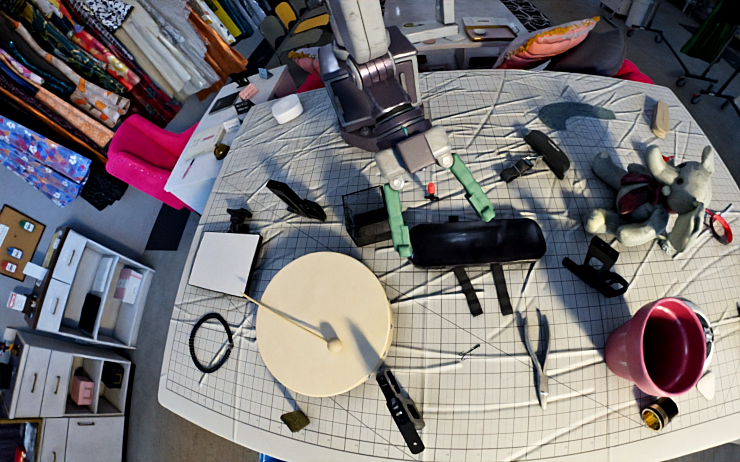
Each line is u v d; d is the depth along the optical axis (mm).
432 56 2254
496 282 422
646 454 214
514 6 2678
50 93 857
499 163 526
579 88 575
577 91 571
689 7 2127
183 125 2561
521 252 402
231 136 1165
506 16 2550
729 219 303
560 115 546
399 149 257
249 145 767
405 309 445
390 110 264
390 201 311
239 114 1245
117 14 1143
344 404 394
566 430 286
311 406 403
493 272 431
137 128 1405
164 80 1956
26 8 607
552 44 997
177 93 2180
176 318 550
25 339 801
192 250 633
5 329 784
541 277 407
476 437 324
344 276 443
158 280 1892
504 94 617
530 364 352
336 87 480
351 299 423
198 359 489
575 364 328
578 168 474
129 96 1611
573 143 503
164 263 1957
